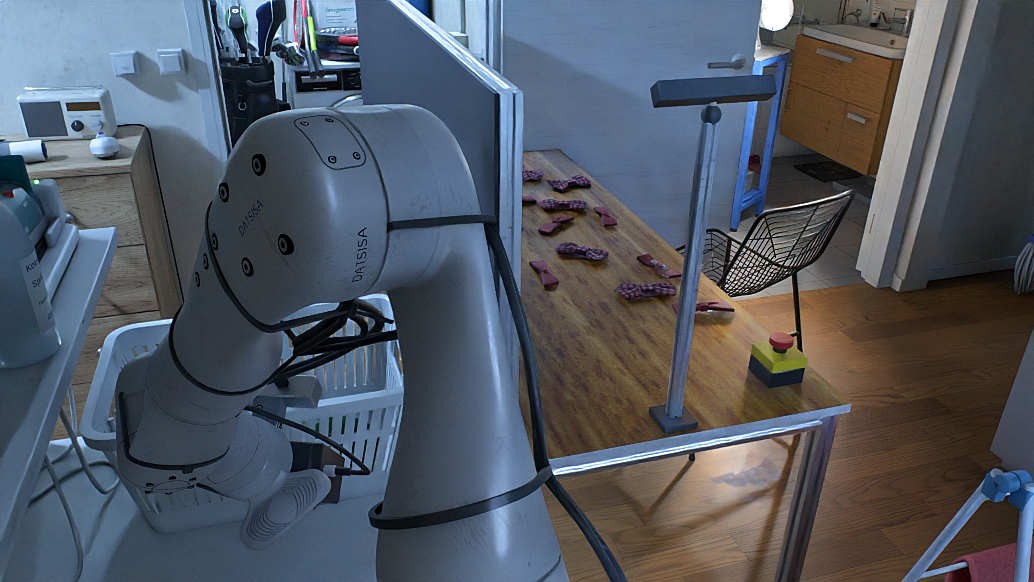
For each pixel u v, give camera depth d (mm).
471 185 386
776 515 2219
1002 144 3343
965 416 2646
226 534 1095
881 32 4440
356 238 340
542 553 372
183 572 1034
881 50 4008
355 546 1078
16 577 1023
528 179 2307
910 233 3361
